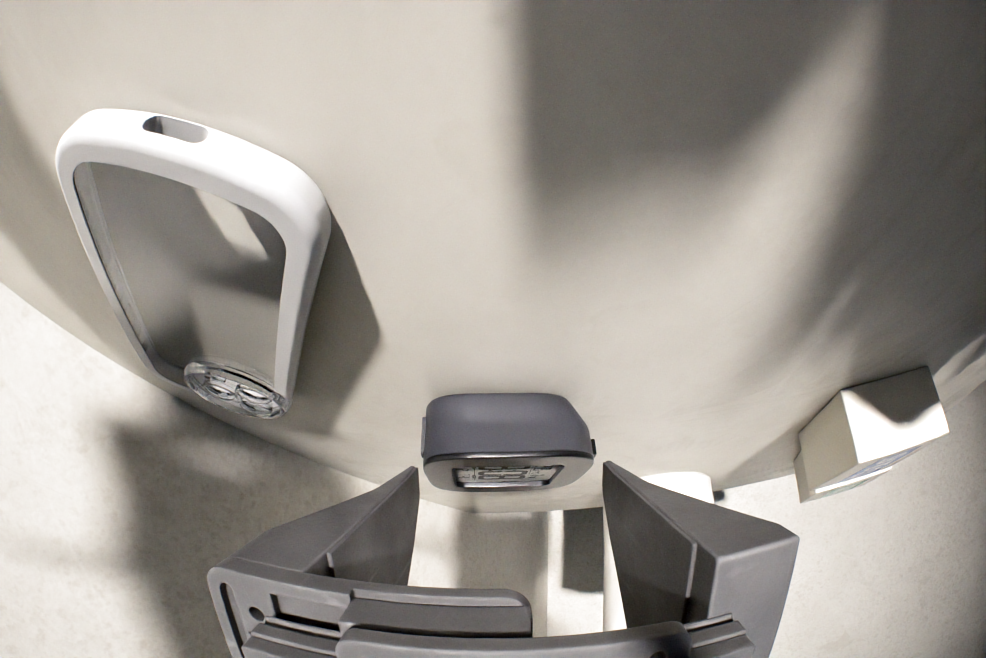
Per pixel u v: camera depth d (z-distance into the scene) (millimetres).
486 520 597
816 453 206
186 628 171
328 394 189
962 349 135
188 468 220
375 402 193
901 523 478
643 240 96
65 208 80
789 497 643
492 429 159
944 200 65
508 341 139
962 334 122
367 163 80
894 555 454
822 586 512
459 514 531
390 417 211
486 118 71
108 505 157
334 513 90
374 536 92
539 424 161
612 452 257
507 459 152
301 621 56
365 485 384
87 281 114
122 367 190
